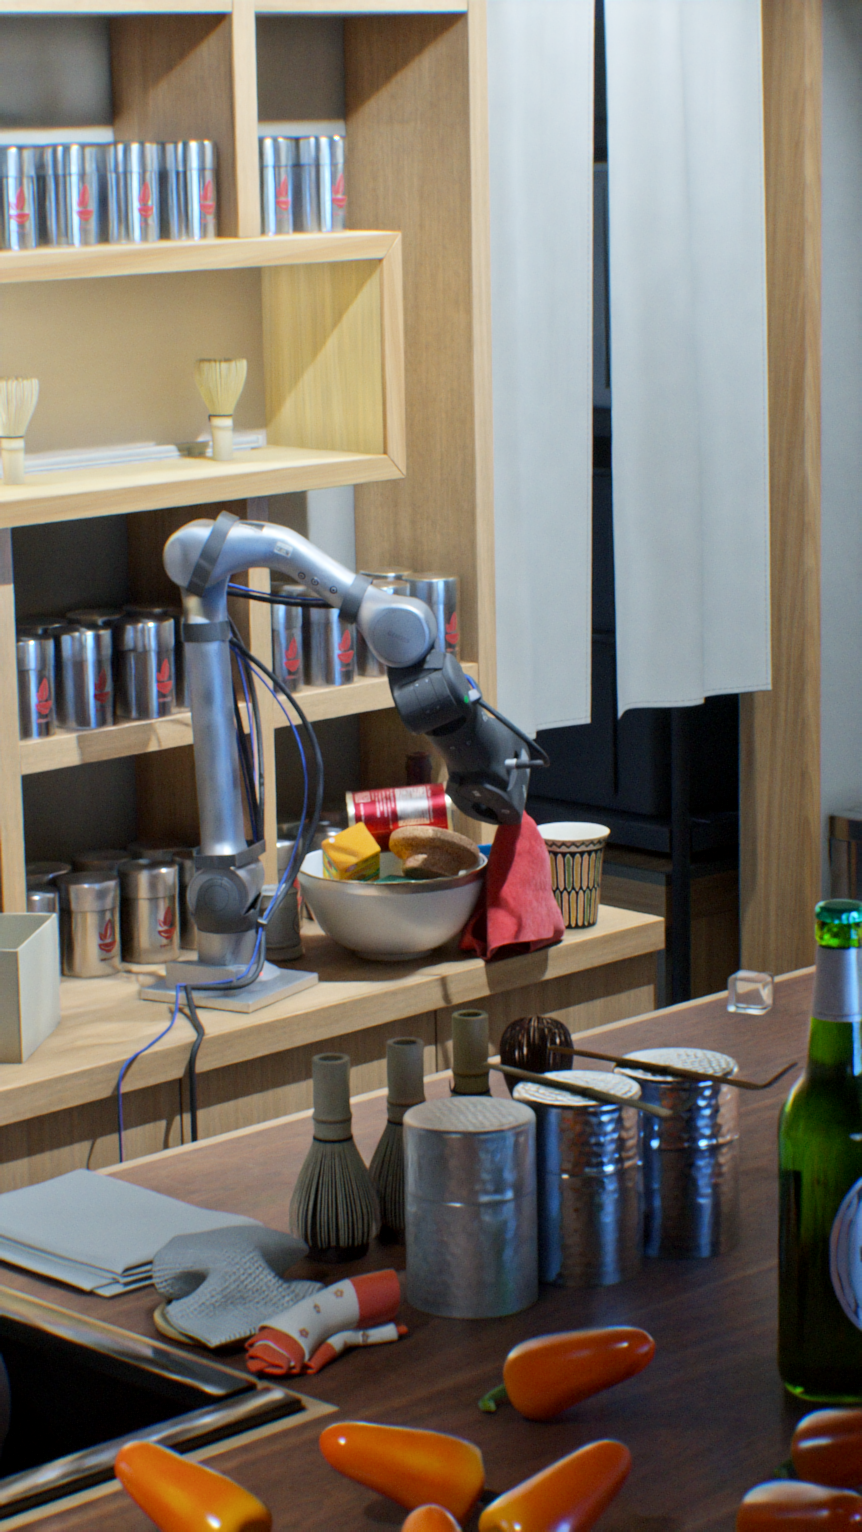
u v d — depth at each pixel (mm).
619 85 4426
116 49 3936
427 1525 1648
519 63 4298
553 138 4334
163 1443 1883
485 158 4078
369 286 3939
